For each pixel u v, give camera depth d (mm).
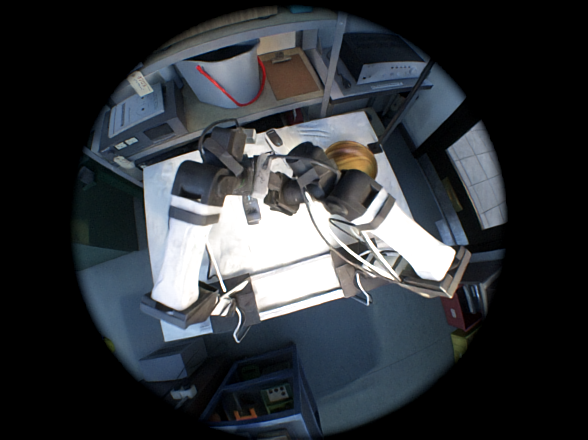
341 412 1319
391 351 1424
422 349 1416
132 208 1697
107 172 1109
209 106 907
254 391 951
